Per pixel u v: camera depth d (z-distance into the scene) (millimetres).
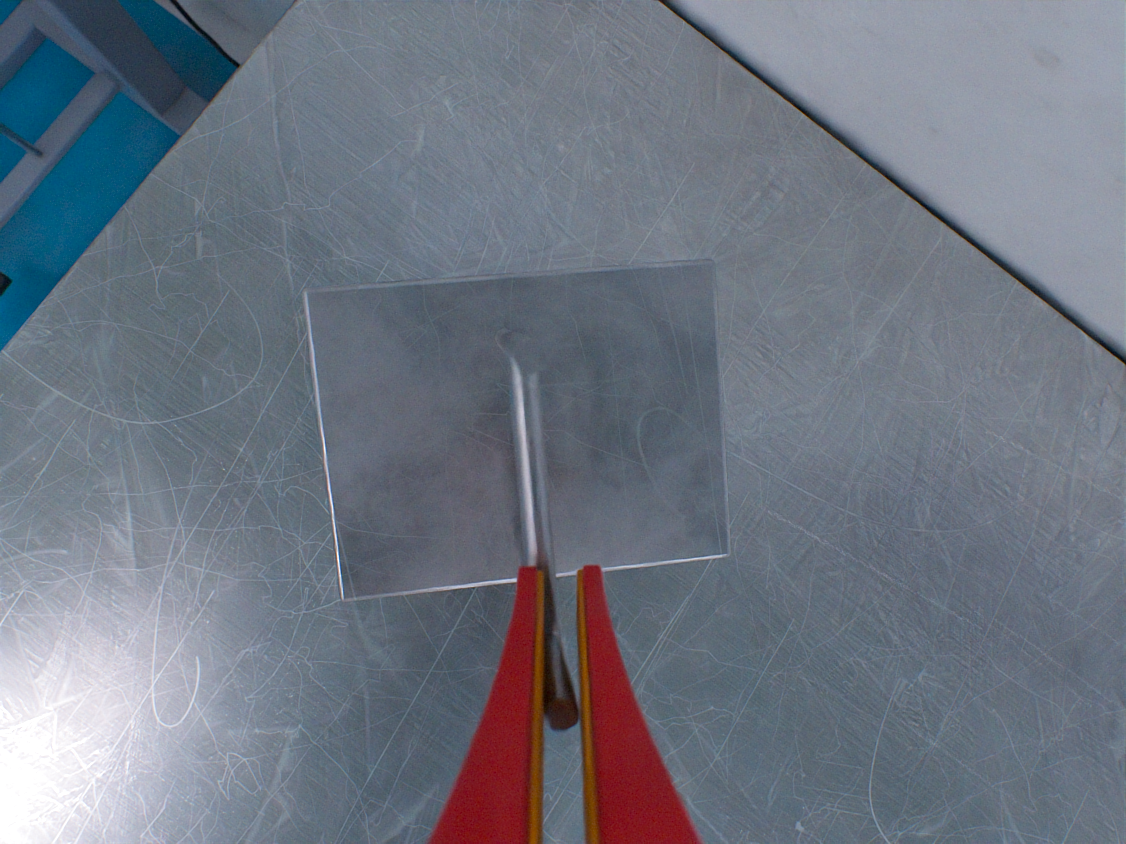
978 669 494
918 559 494
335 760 450
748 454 486
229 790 444
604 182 485
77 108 1052
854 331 497
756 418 487
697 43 496
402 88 475
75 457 444
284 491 455
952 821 487
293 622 452
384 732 454
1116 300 487
